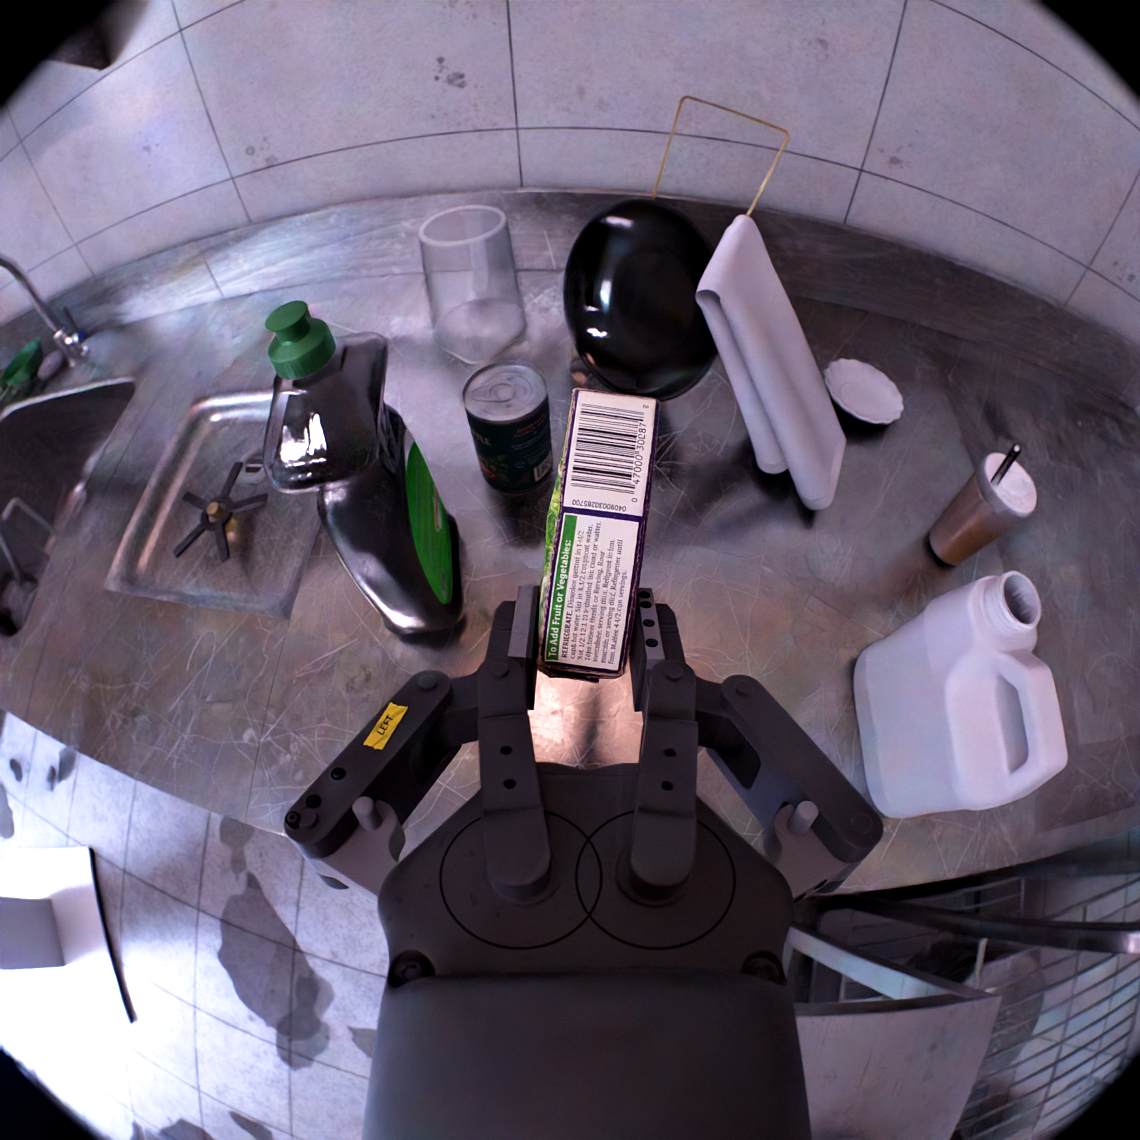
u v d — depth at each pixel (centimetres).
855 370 53.0
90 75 24.7
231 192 49.8
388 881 9.0
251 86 36.1
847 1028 28.8
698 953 7.8
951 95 30.3
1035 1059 46.6
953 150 36.5
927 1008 28.5
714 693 13.9
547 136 46.4
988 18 19.2
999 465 34.4
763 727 12.3
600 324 52.1
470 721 13.7
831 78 34.0
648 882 8.3
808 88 36.0
